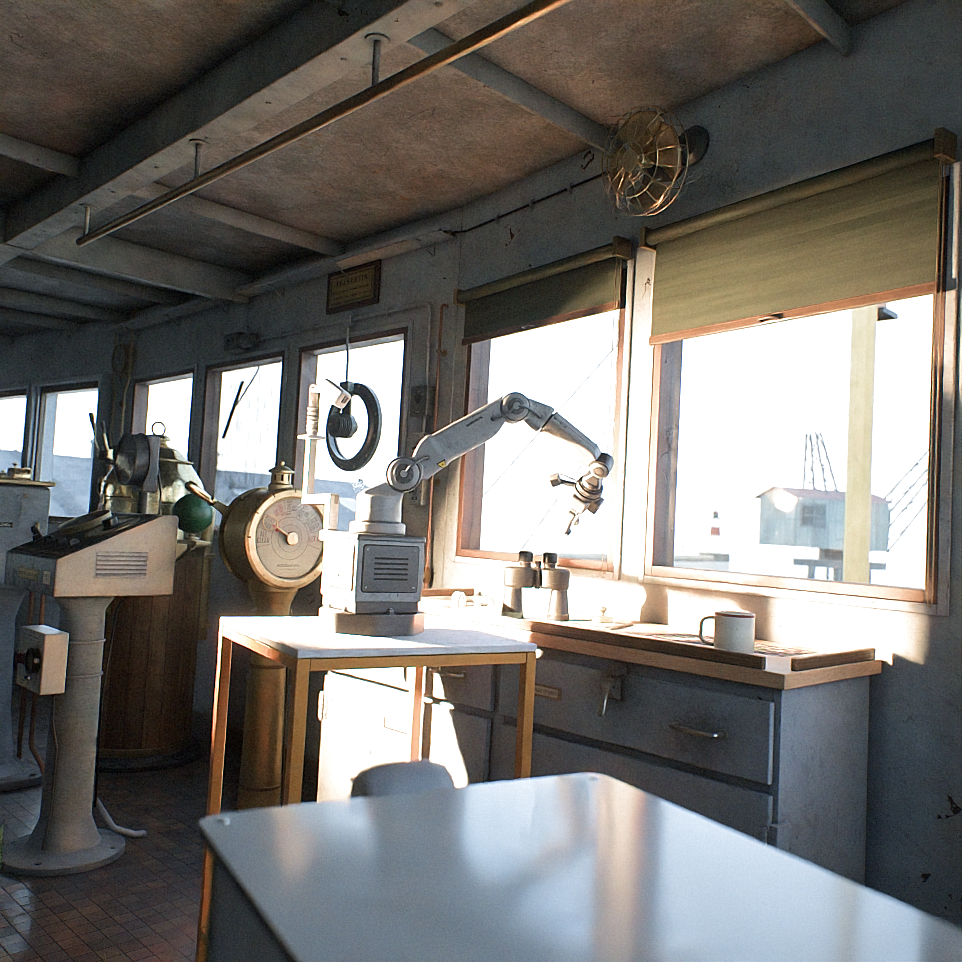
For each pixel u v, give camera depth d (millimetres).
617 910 624
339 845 719
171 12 2221
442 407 3425
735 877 698
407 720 2388
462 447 2009
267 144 2307
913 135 1983
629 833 786
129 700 3938
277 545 2903
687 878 690
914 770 1875
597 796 892
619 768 1888
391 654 1723
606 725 1920
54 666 2813
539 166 3018
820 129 2175
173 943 2370
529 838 759
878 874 1922
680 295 2459
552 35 2225
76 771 2899
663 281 2514
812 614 2091
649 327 2571
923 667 1875
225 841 715
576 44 2260
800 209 2175
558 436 2046
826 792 1788
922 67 1979
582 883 668
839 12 2073
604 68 2367
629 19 2140
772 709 1662
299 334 4197
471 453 3295
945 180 1911
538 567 2393
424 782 889
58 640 2821
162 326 5279
